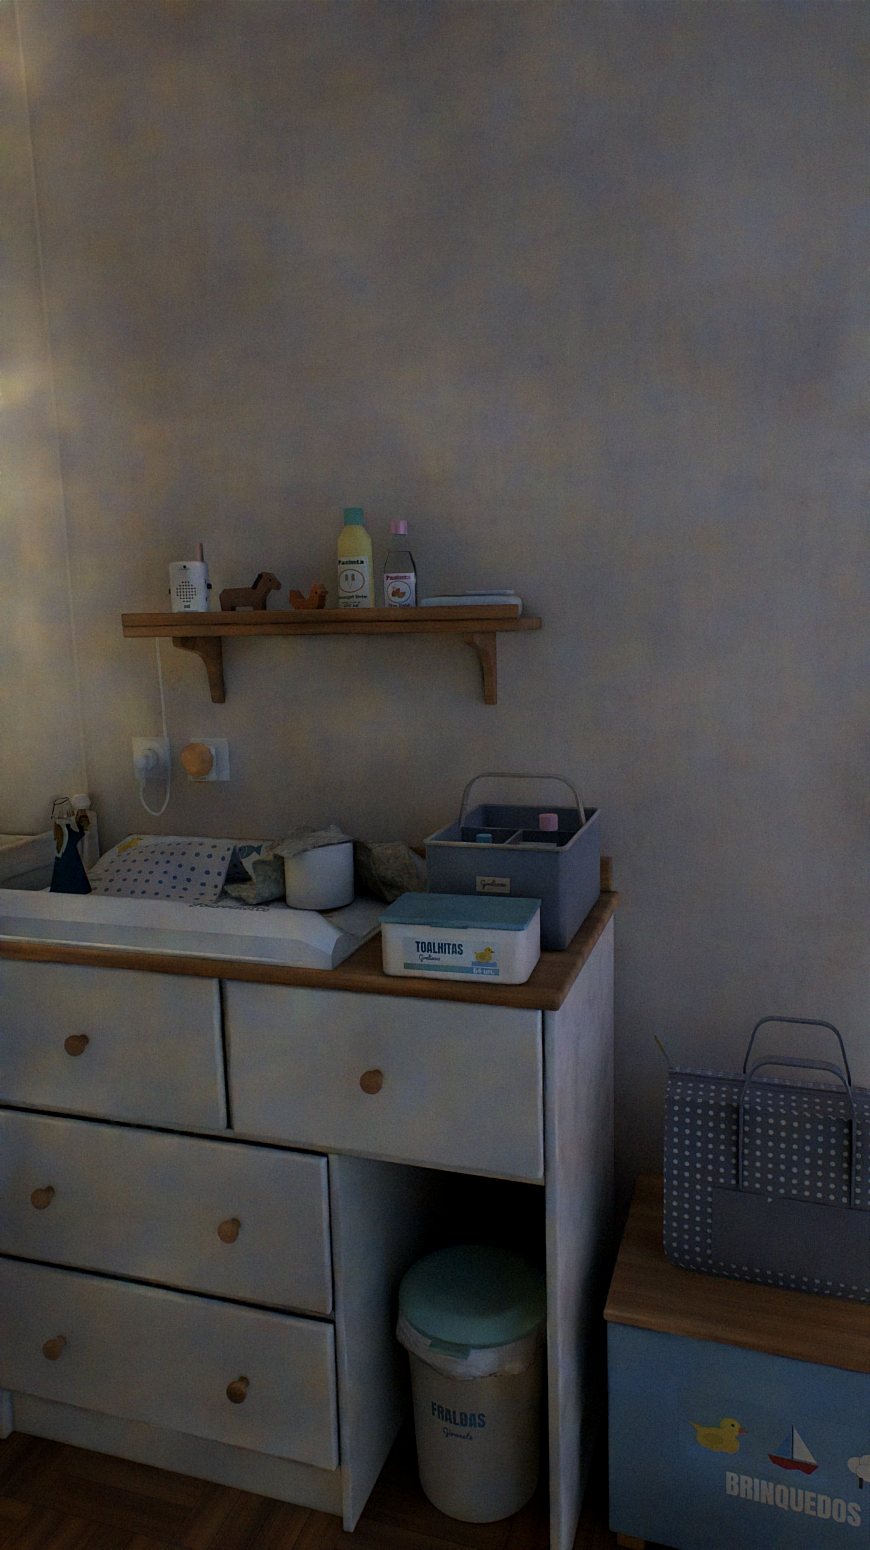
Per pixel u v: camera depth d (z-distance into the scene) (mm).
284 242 1804
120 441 1964
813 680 1644
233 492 1907
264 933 1448
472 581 1792
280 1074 1469
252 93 1781
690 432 1644
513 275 1692
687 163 1588
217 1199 1537
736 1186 1508
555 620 1758
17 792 2167
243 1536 1575
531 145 1654
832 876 1682
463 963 1355
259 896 1655
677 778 1735
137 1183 1579
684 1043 1802
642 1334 1469
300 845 1609
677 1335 1454
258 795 1990
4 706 2143
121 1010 1539
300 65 1749
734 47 1546
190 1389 1607
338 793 1936
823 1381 1397
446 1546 1549
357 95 1727
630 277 1637
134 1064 1547
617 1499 1521
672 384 1642
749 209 1571
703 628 1684
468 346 1732
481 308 1716
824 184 1536
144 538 1980
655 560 1691
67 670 2081
